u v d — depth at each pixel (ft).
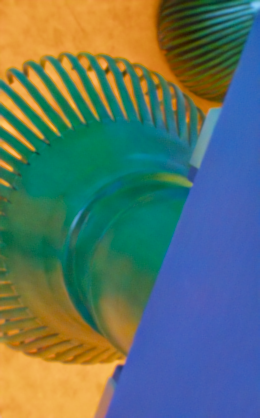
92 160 0.468
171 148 0.487
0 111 0.542
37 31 1.224
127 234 0.376
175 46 1.381
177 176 0.439
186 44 1.396
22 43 1.205
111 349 0.521
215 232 0.166
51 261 0.457
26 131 0.515
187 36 1.317
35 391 1.142
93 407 1.193
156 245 0.344
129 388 0.180
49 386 1.156
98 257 0.386
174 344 0.167
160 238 0.346
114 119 0.506
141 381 0.176
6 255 0.497
